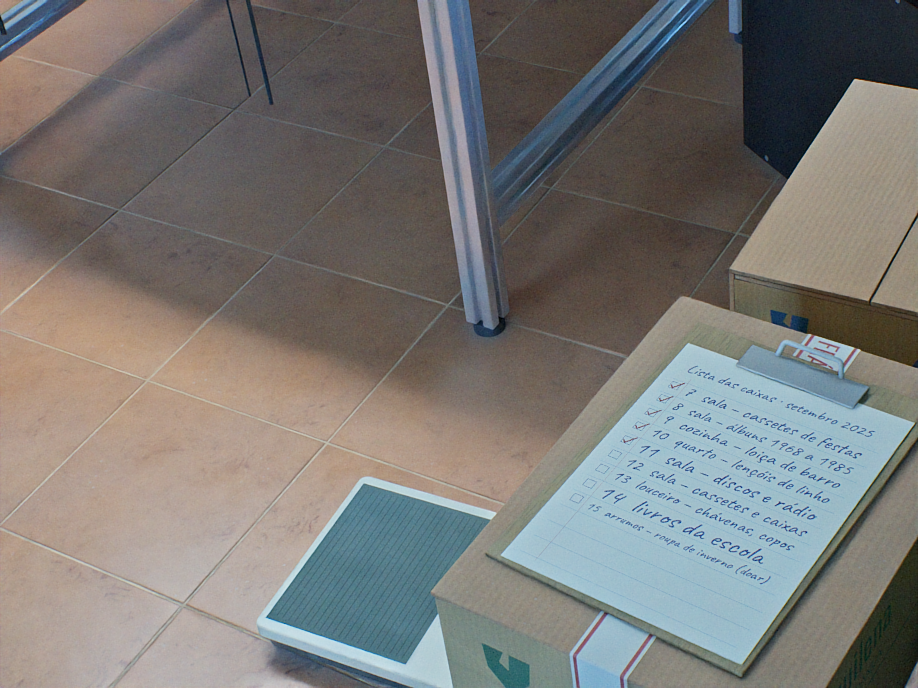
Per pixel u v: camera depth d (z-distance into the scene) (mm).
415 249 2725
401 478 2332
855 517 1297
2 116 3191
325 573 2144
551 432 2367
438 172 2883
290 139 3014
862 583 1252
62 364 2607
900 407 1381
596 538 1309
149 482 2384
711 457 1361
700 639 1223
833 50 2477
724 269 2595
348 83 3135
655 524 1313
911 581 1312
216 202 2891
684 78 3015
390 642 2046
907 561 1286
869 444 1352
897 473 1332
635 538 1305
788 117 2670
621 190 2781
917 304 1564
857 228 1659
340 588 2121
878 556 1270
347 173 2912
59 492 2390
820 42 2501
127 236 2845
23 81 3281
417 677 2001
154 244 2819
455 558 2137
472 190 2351
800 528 1293
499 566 1306
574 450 1393
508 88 3058
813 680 1191
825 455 1348
